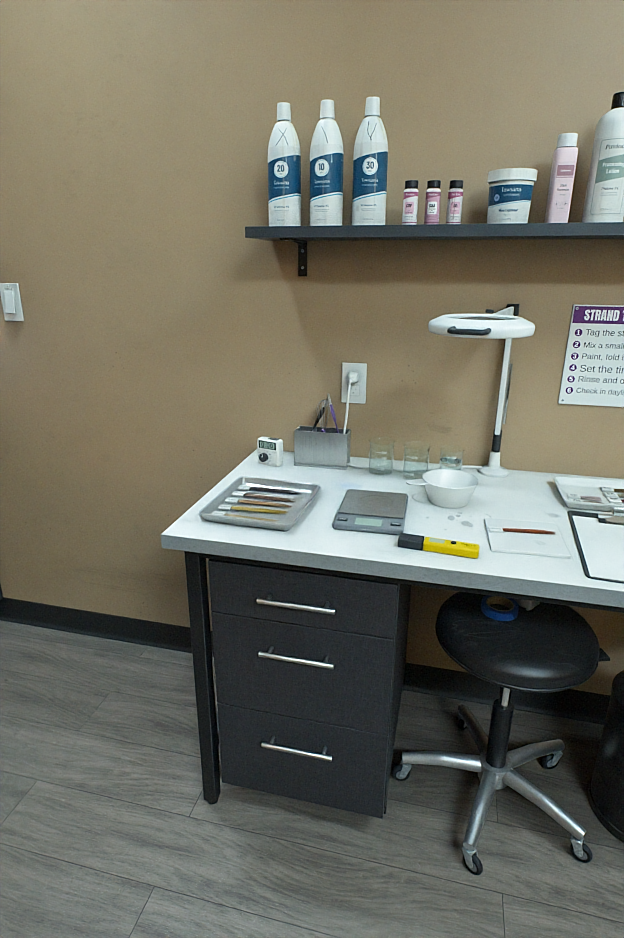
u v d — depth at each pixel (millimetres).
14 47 1548
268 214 1529
